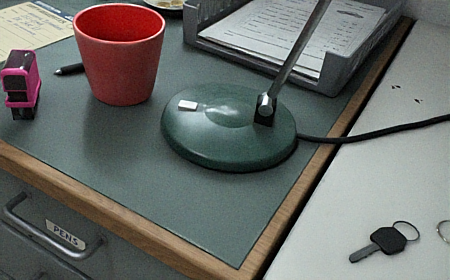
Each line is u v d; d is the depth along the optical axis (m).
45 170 0.461
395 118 0.576
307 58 0.657
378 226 0.429
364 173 0.488
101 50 0.495
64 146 0.490
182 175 0.466
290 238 0.410
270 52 0.665
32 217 0.563
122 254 0.486
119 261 0.498
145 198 0.437
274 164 0.490
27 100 0.506
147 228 0.410
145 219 0.418
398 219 0.438
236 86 0.580
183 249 0.394
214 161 0.466
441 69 0.691
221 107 0.518
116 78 0.520
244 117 0.508
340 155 0.510
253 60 0.667
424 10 0.841
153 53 0.520
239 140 0.485
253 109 0.529
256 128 0.502
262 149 0.480
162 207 0.429
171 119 0.513
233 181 0.464
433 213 0.447
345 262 0.393
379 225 0.430
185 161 0.484
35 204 0.540
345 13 0.801
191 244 0.399
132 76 0.522
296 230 0.418
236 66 0.657
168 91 0.592
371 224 0.431
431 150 0.528
